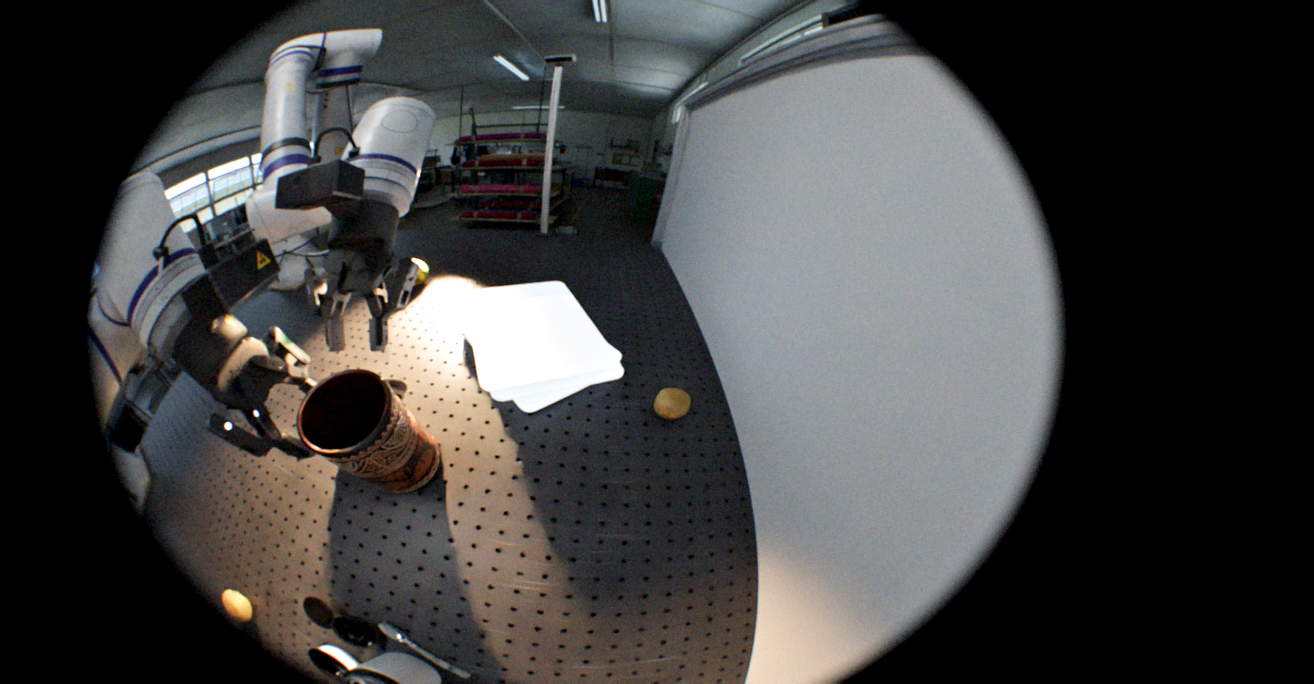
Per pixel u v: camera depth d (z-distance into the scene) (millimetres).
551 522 232
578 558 198
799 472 195
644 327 524
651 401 380
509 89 3675
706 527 226
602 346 359
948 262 65
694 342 500
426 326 472
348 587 106
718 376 430
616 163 7314
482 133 6722
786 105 190
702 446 320
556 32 1259
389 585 130
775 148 254
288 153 162
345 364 371
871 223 137
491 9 651
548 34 1306
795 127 196
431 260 711
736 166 379
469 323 433
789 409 244
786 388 258
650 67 2115
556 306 427
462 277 637
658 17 775
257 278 94
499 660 76
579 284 642
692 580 170
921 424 81
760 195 320
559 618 135
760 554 180
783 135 226
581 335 374
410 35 821
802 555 127
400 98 166
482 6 591
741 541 204
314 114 263
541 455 300
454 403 347
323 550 134
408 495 230
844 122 115
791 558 137
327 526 163
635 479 281
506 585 164
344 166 120
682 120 585
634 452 312
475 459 285
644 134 6445
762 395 301
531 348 345
